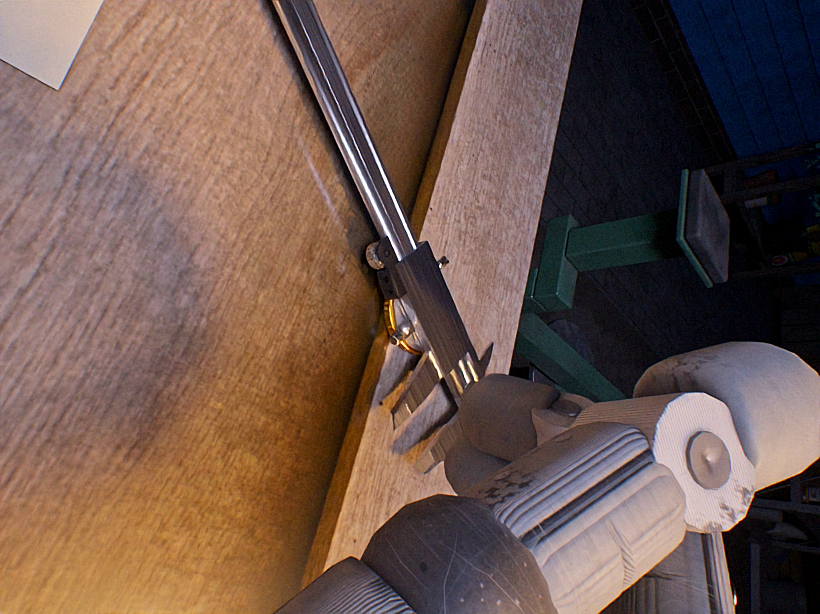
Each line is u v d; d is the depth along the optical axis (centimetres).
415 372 23.7
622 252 58.6
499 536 5.8
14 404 14.4
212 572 17.7
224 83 19.6
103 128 16.6
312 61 21.0
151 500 16.6
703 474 7.0
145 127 17.5
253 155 20.2
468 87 30.5
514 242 32.4
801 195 369.3
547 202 203.9
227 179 19.3
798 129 325.7
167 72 18.2
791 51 285.9
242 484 18.7
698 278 324.6
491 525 5.9
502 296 30.9
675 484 6.8
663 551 6.7
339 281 22.5
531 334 72.8
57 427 15.0
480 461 13.2
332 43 23.5
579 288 215.8
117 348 16.3
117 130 16.9
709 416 7.3
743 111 324.1
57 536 14.8
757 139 337.1
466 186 29.5
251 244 19.8
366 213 24.0
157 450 16.8
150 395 16.8
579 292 215.5
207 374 18.1
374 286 23.9
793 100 310.4
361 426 22.7
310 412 20.9
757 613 327.4
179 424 17.3
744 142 342.1
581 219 222.7
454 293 27.9
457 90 29.7
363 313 23.3
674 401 7.1
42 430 14.8
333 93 21.6
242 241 19.5
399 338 23.3
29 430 14.6
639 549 6.4
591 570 6.0
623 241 57.9
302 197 21.6
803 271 352.6
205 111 19.0
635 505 6.5
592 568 6.0
